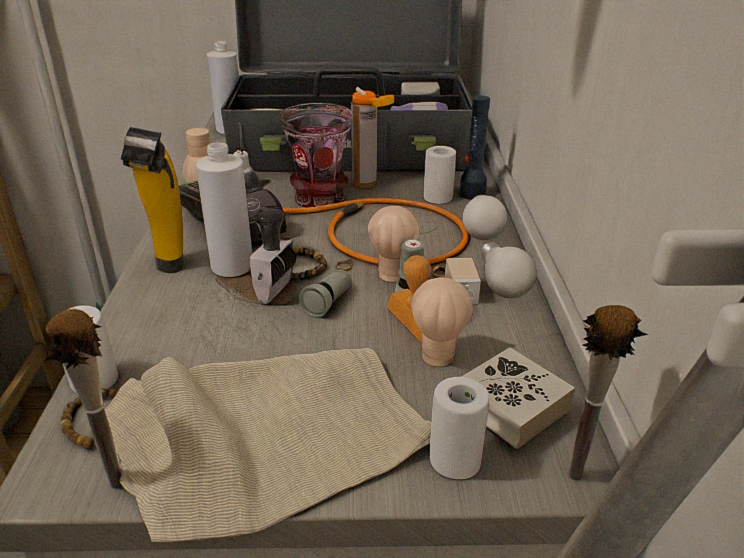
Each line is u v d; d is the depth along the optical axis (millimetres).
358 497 531
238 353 684
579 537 269
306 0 1203
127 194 1511
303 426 581
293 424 582
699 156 455
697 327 458
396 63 1241
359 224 928
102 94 1387
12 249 1514
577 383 649
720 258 218
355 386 626
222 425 541
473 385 533
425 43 1232
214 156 736
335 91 1200
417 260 683
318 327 723
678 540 488
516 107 977
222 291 782
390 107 1122
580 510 522
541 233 848
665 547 508
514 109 990
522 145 943
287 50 1230
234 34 1327
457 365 671
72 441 573
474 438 524
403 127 1040
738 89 408
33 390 1778
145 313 743
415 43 1231
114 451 518
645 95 539
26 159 1461
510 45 1013
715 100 434
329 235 886
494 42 1131
